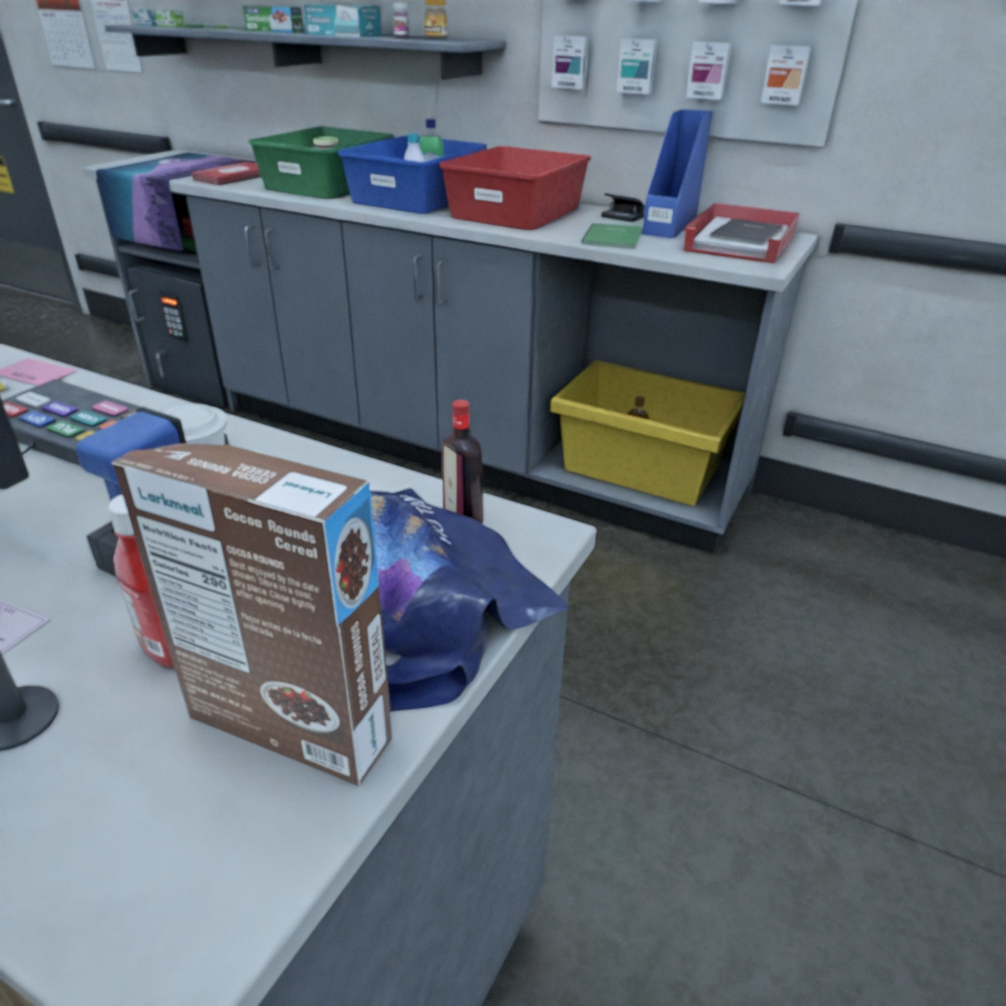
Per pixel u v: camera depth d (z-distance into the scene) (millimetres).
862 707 1983
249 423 1259
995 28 1911
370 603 622
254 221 2699
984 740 1901
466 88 2617
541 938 1485
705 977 1432
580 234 2274
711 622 2241
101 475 856
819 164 2232
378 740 704
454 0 2496
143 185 2848
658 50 2270
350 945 740
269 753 719
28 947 571
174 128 3306
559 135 2545
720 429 2382
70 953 568
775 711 1967
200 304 3065
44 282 4369
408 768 708
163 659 793
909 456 2483
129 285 3246
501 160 2603
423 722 752
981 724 1943
